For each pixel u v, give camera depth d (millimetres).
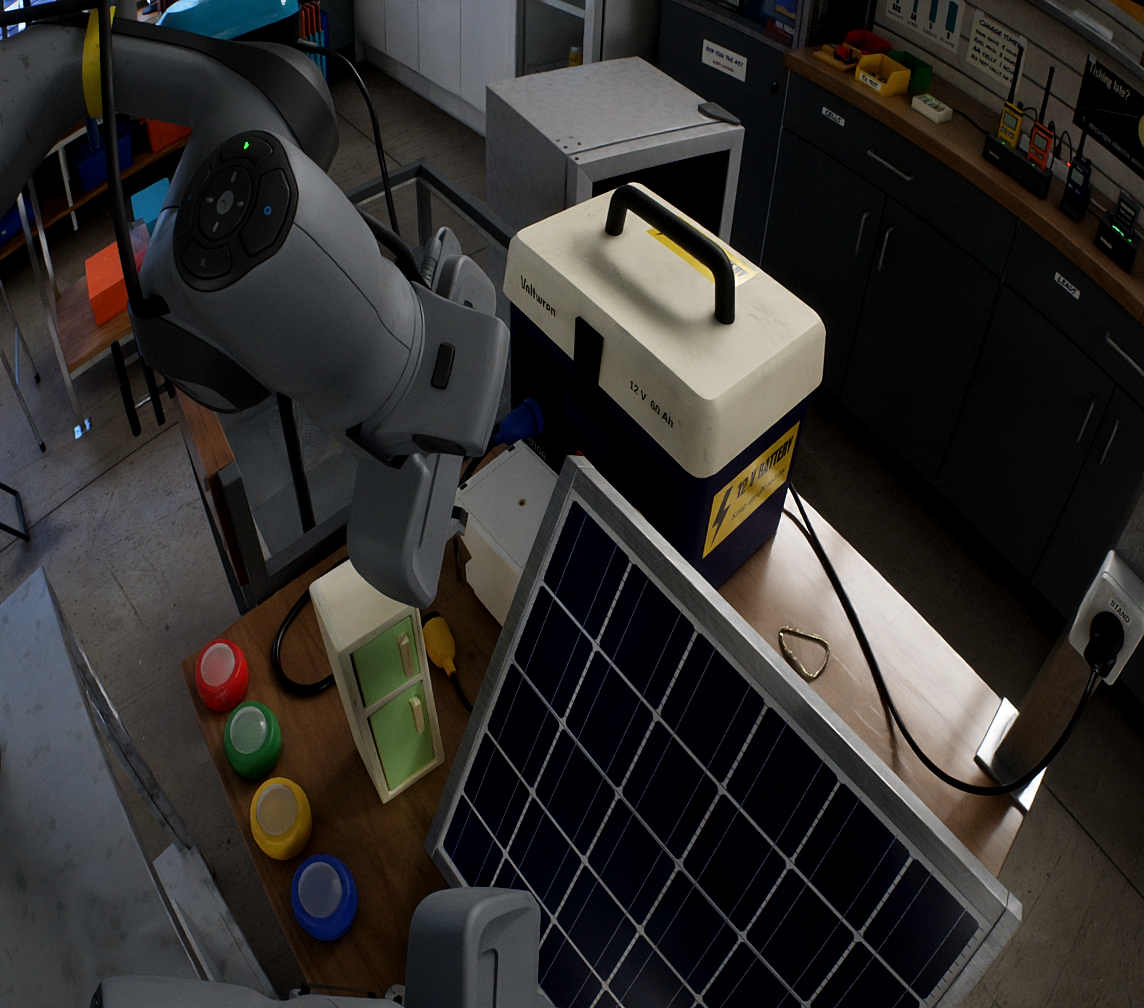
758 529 881
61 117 332
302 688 744
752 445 755
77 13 311
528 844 575
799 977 431
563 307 778
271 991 1107
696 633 484
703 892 478
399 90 3945
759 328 746
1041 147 1522
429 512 498
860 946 407
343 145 3463
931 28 2018
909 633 853
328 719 736
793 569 905
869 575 906
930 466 2061
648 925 505
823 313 2206
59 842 595
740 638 463
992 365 1771
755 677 456
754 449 764
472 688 777
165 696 1589
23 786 620
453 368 410
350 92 3942
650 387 708
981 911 358
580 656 542
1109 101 1593
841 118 1887
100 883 583
